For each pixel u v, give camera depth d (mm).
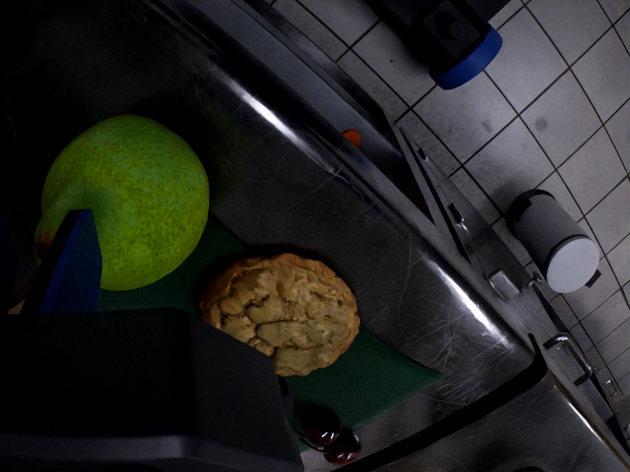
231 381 56
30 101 182
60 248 88
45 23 161
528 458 316
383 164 591
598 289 1261
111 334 52
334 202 200
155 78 175
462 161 1084
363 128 568
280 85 204
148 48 168
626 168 1035
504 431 289
